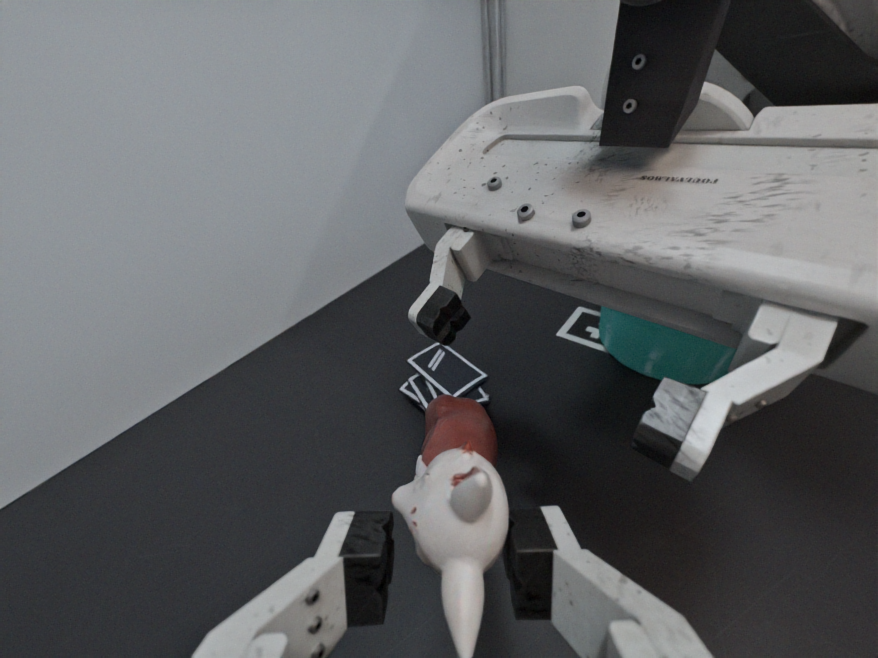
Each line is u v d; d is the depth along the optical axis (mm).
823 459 309
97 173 352
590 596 67
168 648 253
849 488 288
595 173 124
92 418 403
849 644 217
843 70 108
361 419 405
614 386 402
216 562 297
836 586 239
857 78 109
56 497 367
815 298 77
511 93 833
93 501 358
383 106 609
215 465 377
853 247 77
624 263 105
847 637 219
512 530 81
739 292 88
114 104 348
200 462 382
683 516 285
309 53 485
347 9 511
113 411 418
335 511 321
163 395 456
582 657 70
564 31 709
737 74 124
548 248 134
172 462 386
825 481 294
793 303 81
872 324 74
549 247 121
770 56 115
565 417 376
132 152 368
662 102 102
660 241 98
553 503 305
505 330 509
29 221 325
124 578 295
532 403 396
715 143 113
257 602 62
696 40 93
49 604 286
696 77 97
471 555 72
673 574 255
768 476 303
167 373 453
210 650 54
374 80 580
